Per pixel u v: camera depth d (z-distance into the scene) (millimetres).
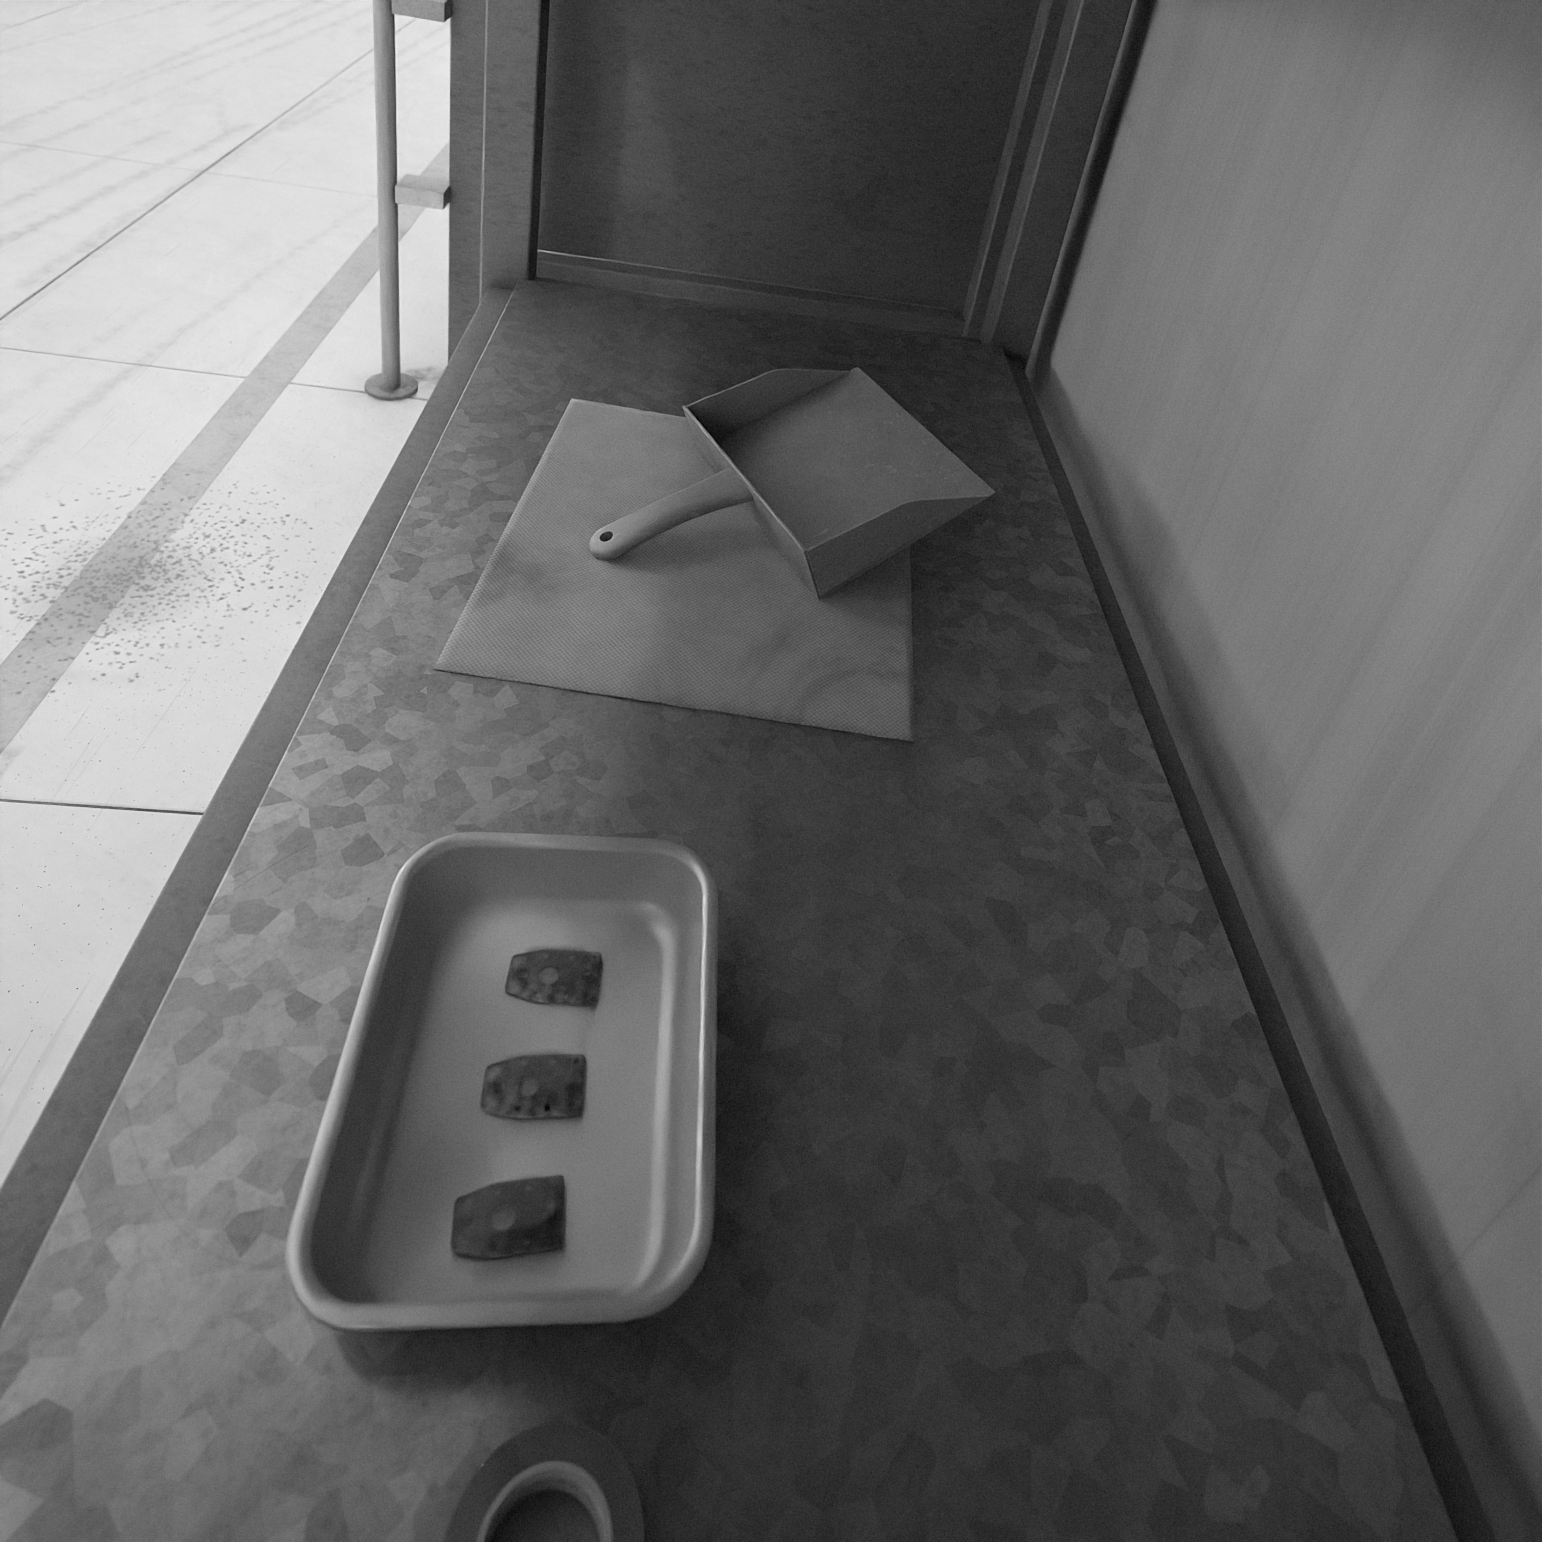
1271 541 748
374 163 1932
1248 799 735
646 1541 371
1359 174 700
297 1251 388
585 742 655
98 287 1408
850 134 1272
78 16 2327
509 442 905
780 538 815
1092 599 868
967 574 866
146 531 1045
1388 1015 575
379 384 1324
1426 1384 464
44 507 1049
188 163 1787
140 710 873
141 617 954
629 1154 470
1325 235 730
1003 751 711
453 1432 385
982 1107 515
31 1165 440
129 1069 464
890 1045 532
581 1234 442
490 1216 439
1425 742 574
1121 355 1056
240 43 2371
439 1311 381
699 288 1322
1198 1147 517
